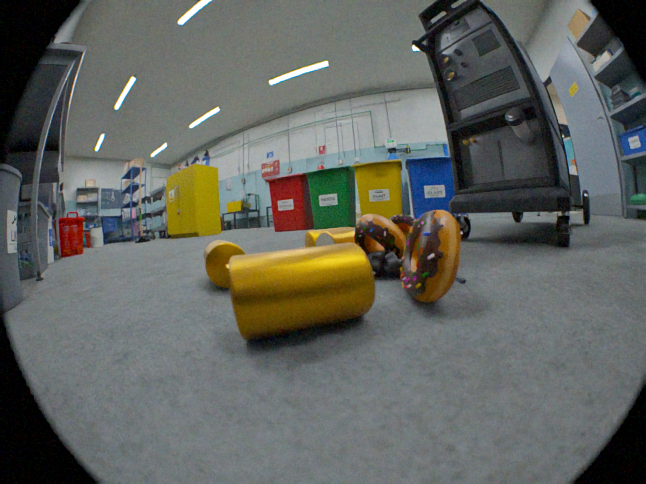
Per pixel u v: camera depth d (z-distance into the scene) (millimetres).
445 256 161
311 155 4573
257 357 125
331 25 2033
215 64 2408
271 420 71
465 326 137
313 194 1794
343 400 86
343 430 66
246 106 4105
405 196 4003
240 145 5129
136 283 287
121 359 83
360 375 105
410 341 134
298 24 1951
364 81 3622
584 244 260
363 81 3622
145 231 3129
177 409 63
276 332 139
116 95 1839
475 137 481
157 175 6062
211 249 268
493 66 344
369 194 1640
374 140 3997
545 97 372
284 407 81
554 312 107
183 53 1846
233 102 3797
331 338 151
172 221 2580
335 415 76
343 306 152
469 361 97
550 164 274
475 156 496
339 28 2105
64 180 2286
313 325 151
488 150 452
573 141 1319
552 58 1031
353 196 1867
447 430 55
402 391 87
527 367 70
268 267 141
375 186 1615
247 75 2975
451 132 523
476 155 492
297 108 4577
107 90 1550
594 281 112
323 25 2024
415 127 3771
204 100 3381
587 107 768
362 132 4144
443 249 162
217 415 68
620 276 80
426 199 1497
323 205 1778
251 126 5075
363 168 1625
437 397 77
